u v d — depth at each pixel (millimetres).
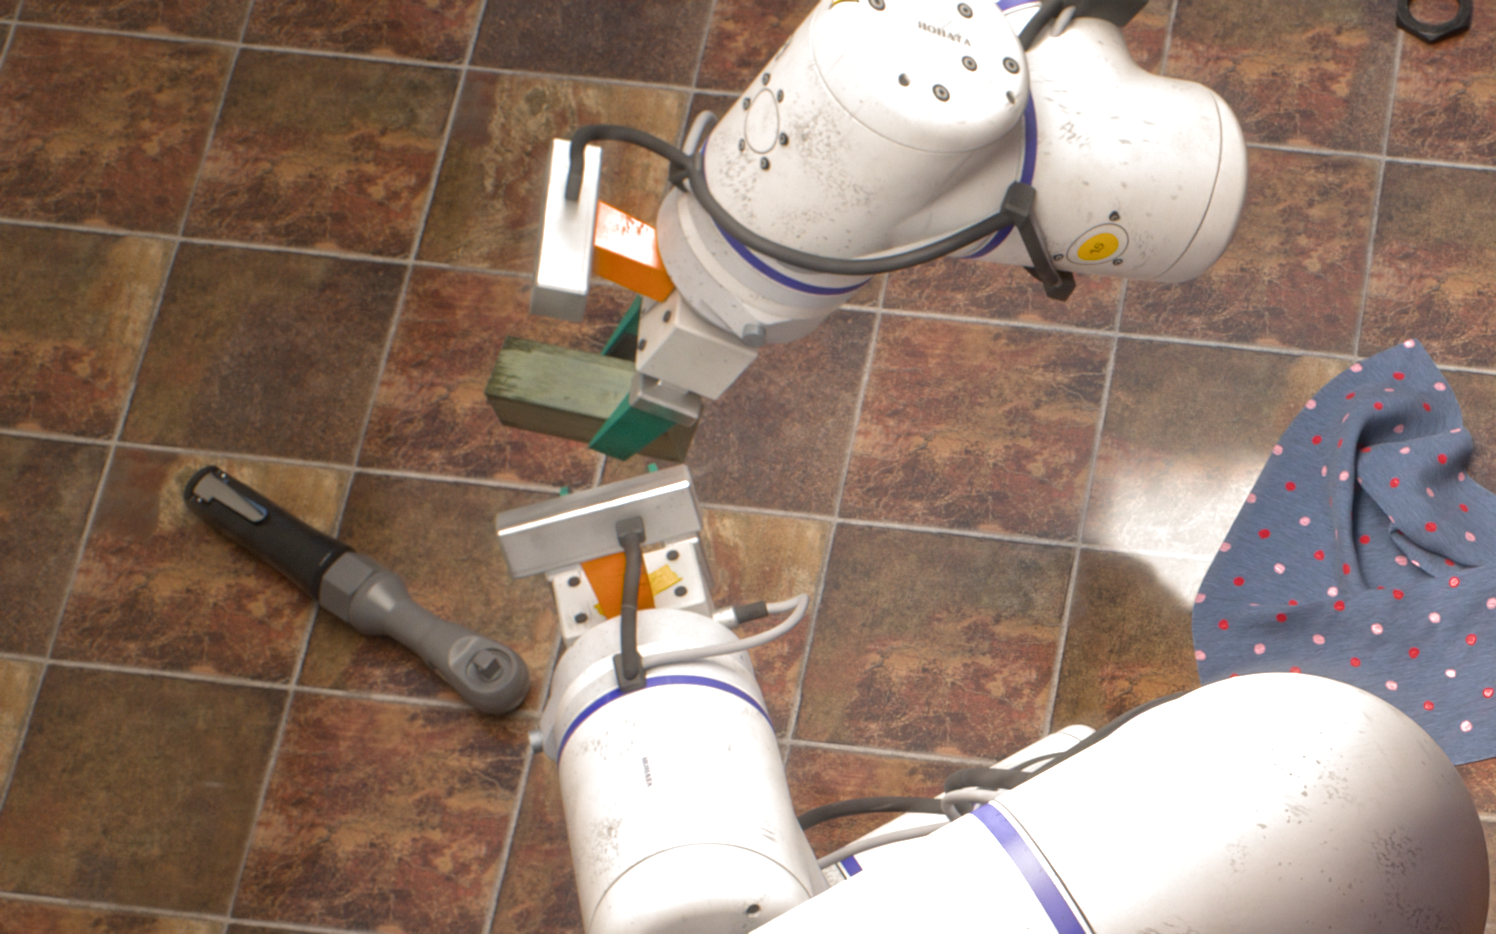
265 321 2059
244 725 1948
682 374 1645
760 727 1521
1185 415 2027
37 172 2105
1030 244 1570
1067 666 1959
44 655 1967
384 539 1997
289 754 1940
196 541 1997
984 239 1570
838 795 1926
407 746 1941
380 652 1966
